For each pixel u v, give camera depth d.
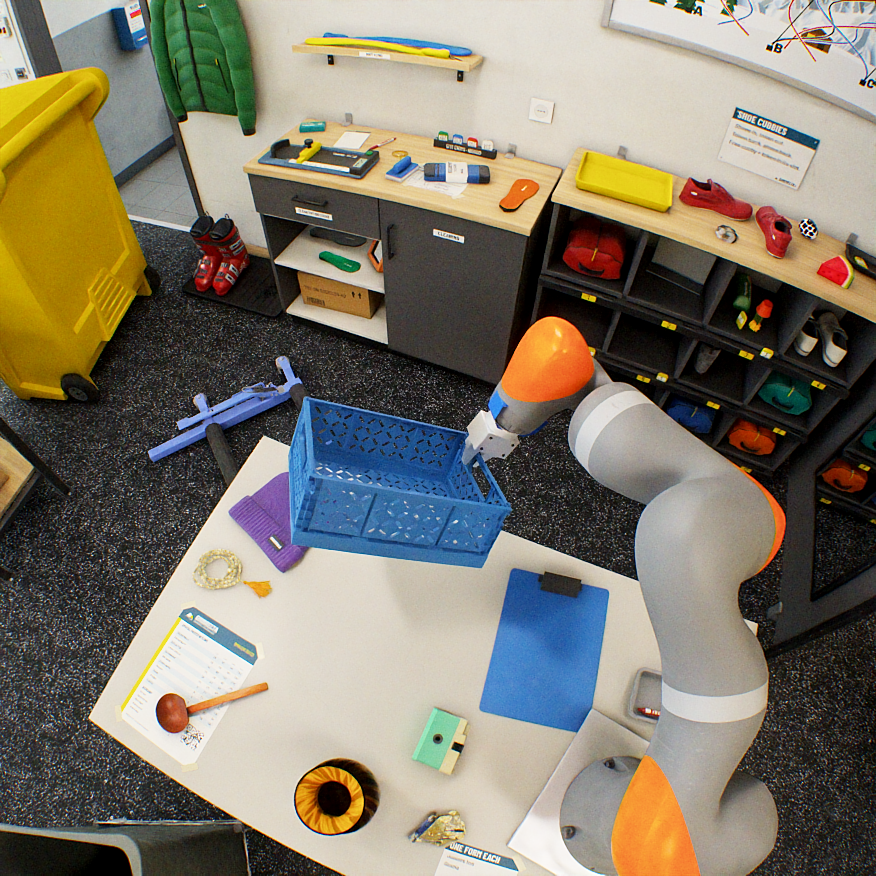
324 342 2.540
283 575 1.162
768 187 1.542
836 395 1.606
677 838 0.512
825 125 1.282
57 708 1.585
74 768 1.475
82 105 1.765
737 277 1.765
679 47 1.324
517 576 1.168
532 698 1.023
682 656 0.553
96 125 2.990
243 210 2.670
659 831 0.525
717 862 0.493
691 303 1.742
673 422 0.687
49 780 1.437
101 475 2.122
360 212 1.825
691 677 0.550
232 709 0.997
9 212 1.552
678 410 2.095
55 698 1.604
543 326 0.843
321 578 1.161
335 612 1.120
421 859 0.851
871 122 1.189
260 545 1.178
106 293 2.240
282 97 2.023
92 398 2.258
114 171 3.323
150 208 3.240
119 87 3.007
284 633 1.091
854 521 1.444
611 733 0.970
